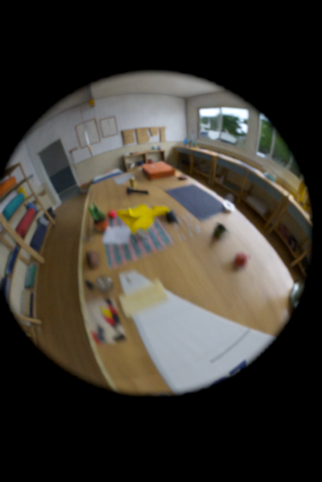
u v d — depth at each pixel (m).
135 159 2.969
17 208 0.837
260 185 1.141
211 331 0.331
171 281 0.541
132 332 0.377
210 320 0.371
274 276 0.395
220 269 0.541
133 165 2.923
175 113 2.028
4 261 0.511
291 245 0.795
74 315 0.845
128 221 0.872
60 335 0.605
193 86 0.726
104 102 1.207
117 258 0.661
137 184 1.341
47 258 1.416
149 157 3.076
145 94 1.319
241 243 0.627
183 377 0.173
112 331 0.375
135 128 2.179
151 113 1.913
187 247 0.668
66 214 2.298
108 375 0.179
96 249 0.720
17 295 0.566
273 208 1.297
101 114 1.490
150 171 1.368
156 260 0.632
